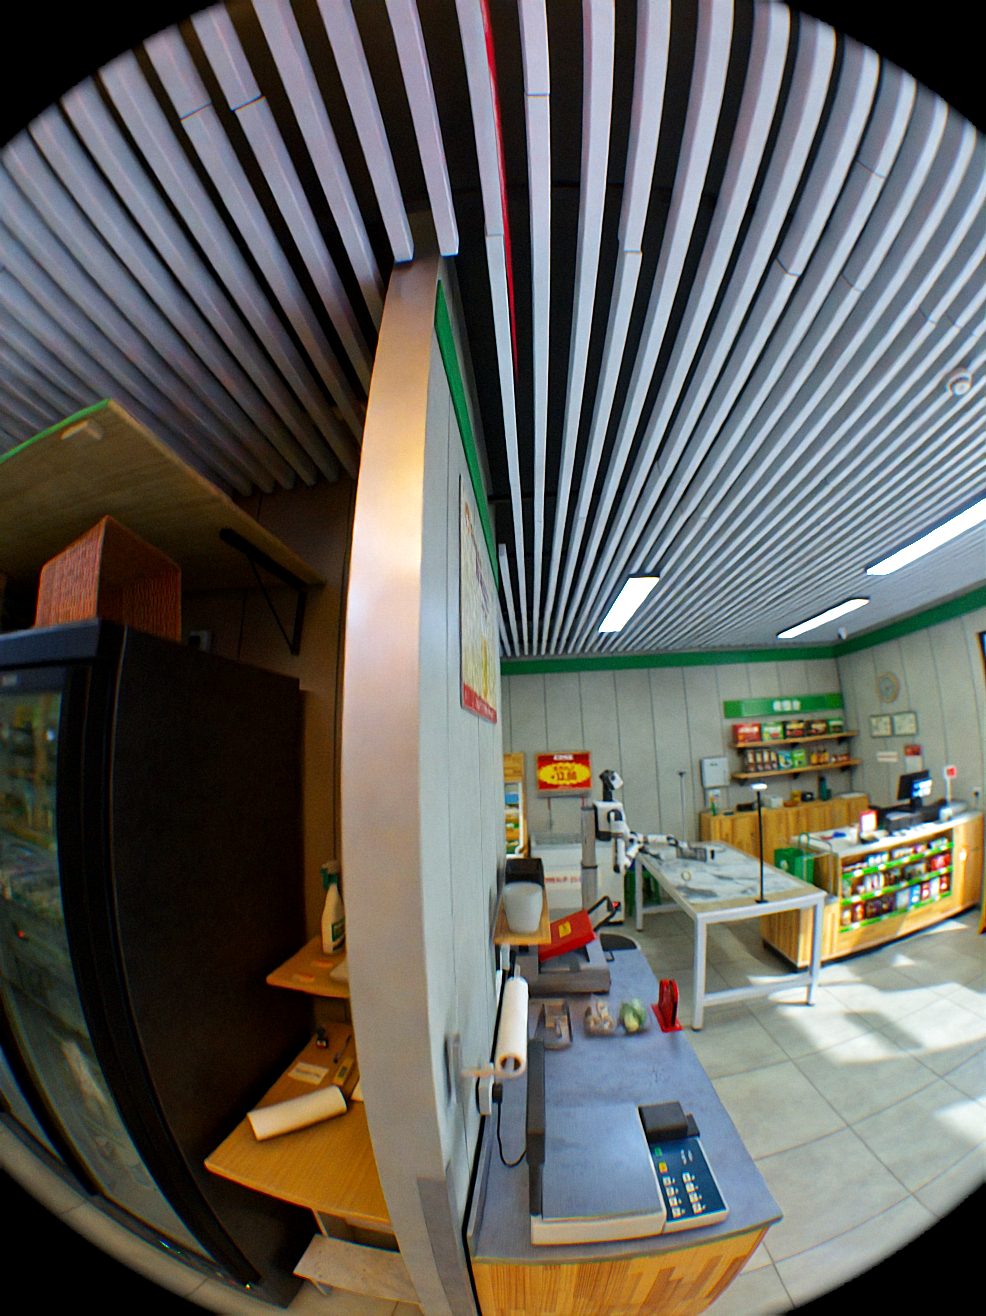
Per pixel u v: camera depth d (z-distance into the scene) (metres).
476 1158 0.579
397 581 0.540
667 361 1.382
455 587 0.827
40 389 0.719
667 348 1.321
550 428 1.784
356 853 0.472
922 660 3.033
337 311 0.787
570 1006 1.263
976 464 1.106
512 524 2.652
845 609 3.032
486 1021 0.897
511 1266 0.318
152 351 0.801
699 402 1.095
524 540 2.876
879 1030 1.363
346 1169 0.505
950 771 2.451
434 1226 0.327
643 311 1.172
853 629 3.865
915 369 0.790
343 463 1.346
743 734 4.145
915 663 3.126
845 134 0.267
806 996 1.873
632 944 2.686
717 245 0.617
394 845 0.471
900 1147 0.556
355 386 1.478
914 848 2.301
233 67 0.188
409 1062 0.410
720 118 0.491
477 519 1.304
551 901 3.600
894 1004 1.513
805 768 3.947
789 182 0.428
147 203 0.403
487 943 1.021
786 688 4.379
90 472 0.662
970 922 1.919
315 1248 0.468
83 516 0.824
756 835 3.802
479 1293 0.285
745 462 1.367
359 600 0.539
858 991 1.784
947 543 1.824
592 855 2.788
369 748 0.497
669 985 1.112
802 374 0.931
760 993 1.886
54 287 0.486
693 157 0.435
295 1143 0.552
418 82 0.316
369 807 0.482
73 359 0.686
